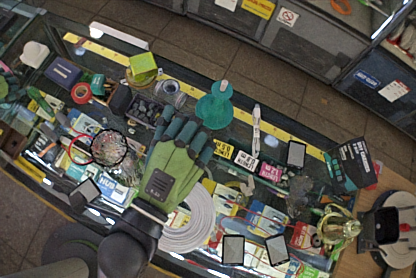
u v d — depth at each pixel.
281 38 1.721
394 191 0.650
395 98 1.595
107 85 0.641
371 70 1.520
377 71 1.497
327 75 1.812
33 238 1.312
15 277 0.610
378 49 1.369
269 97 1.829
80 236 1.325
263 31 1.761
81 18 1.880
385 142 1.847
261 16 1.646
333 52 1.597
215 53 1.899
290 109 1.819
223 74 1.844
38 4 1.896
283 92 1.860
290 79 1.908
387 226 0.431
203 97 0.684
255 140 0.664
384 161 1.787
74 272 1.005
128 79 0.656
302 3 1.382
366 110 1.922
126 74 0.669
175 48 1.872
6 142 0.581
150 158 0.362
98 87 0.626
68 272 0.949
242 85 1.833
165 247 0.511
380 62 1.423
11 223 1.314
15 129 0.579
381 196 0.639
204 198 0.554
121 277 0.298
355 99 1.837
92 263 1.205
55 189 0.559
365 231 0.425
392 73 1.437
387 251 0.555
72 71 0.647
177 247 0.512
